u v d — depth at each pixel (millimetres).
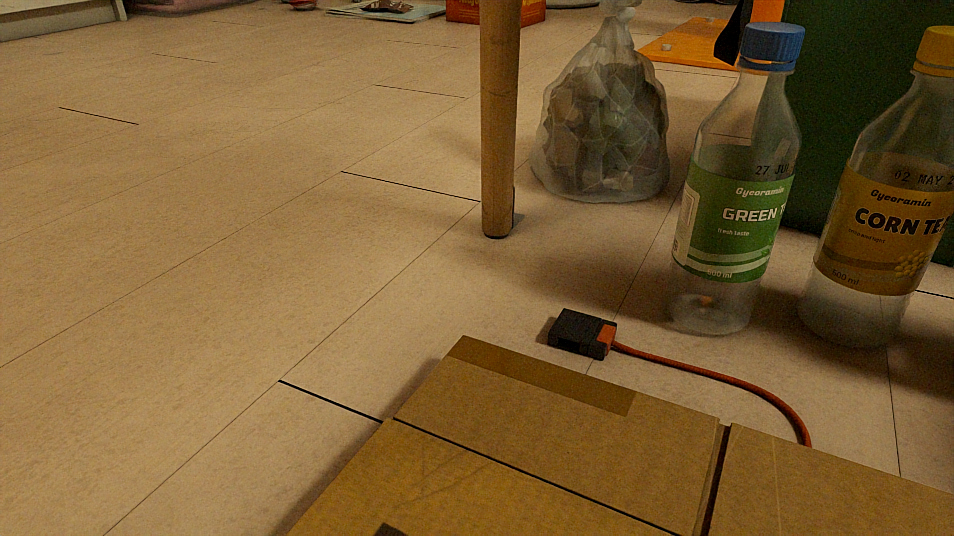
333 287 502
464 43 1303
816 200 551
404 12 1564
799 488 295
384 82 1041
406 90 998
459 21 1506
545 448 318
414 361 422
